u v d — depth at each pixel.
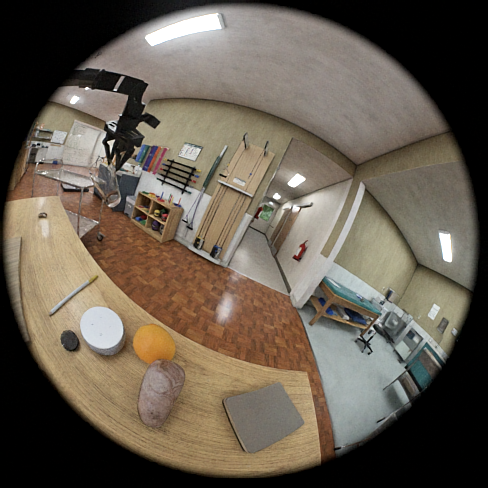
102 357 0.090
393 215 1.693
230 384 0.180
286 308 2.000
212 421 0.082
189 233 2.393
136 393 0.075
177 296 1.257
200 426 0.065
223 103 1.826
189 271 1.787
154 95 1.635
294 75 0.725
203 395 0.135
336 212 2.165
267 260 4.184
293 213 5.005
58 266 0.129
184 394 0.122
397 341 1.360
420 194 0.665
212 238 2.322
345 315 1.816
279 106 1.493
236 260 3.009
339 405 0.362
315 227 2.838
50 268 0.099
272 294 2.270
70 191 1.312
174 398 0.084
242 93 1.440
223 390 0.160
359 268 2.162
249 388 0.180
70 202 1.124
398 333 1.397
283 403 0.136
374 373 0.672
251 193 2.112
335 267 2.216
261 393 0.160
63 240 0.189
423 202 0.680
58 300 0.083
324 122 1.346
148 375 0.096
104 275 0.252
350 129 1.125
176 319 0.991
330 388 0.615
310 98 1.019
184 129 2.015
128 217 2.160
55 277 0.105
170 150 2.129
